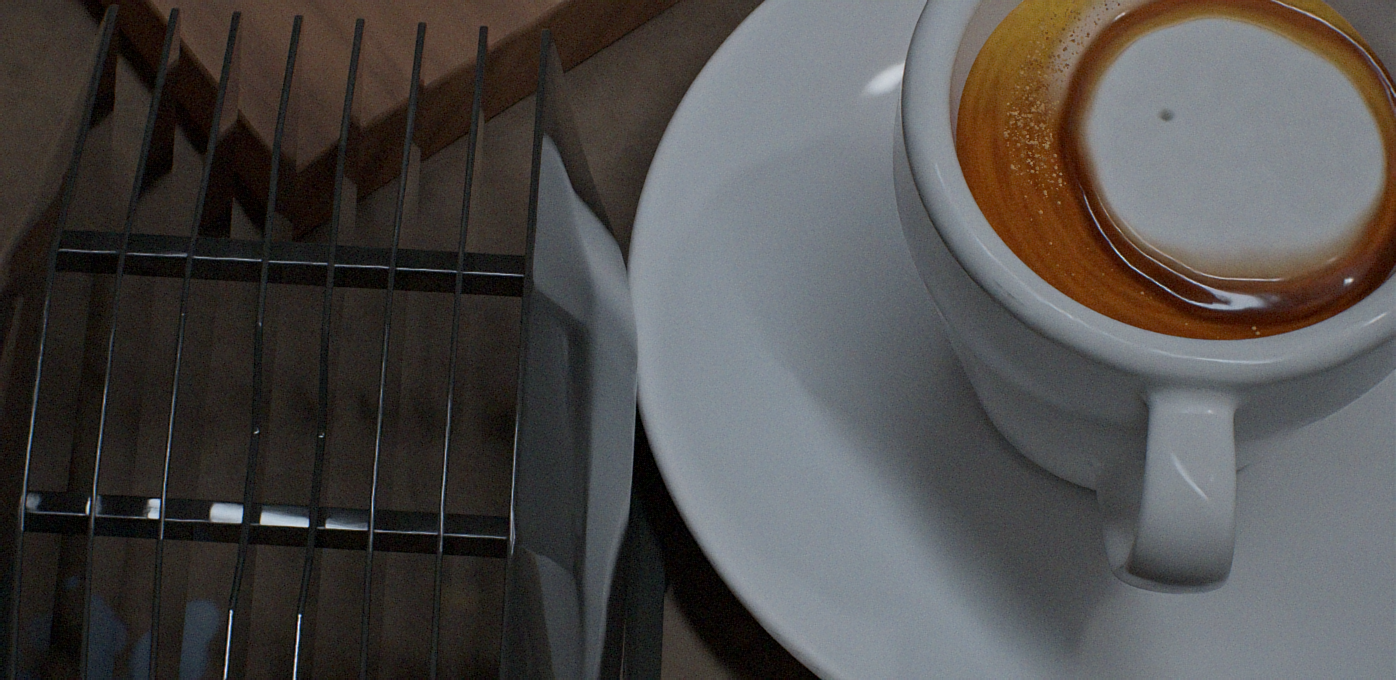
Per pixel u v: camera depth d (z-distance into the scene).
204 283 0.446
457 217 0.494
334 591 0.470
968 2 0.439
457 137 0.498
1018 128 0.442
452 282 0.461
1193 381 0.421
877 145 0.491
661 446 0.462
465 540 0.445
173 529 0.427
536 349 0.430
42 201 0.445
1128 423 0.431
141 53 0.501
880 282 0.484
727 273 0.479
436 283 0.462
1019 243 0.436
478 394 0.483
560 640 0.425
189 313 0.432
